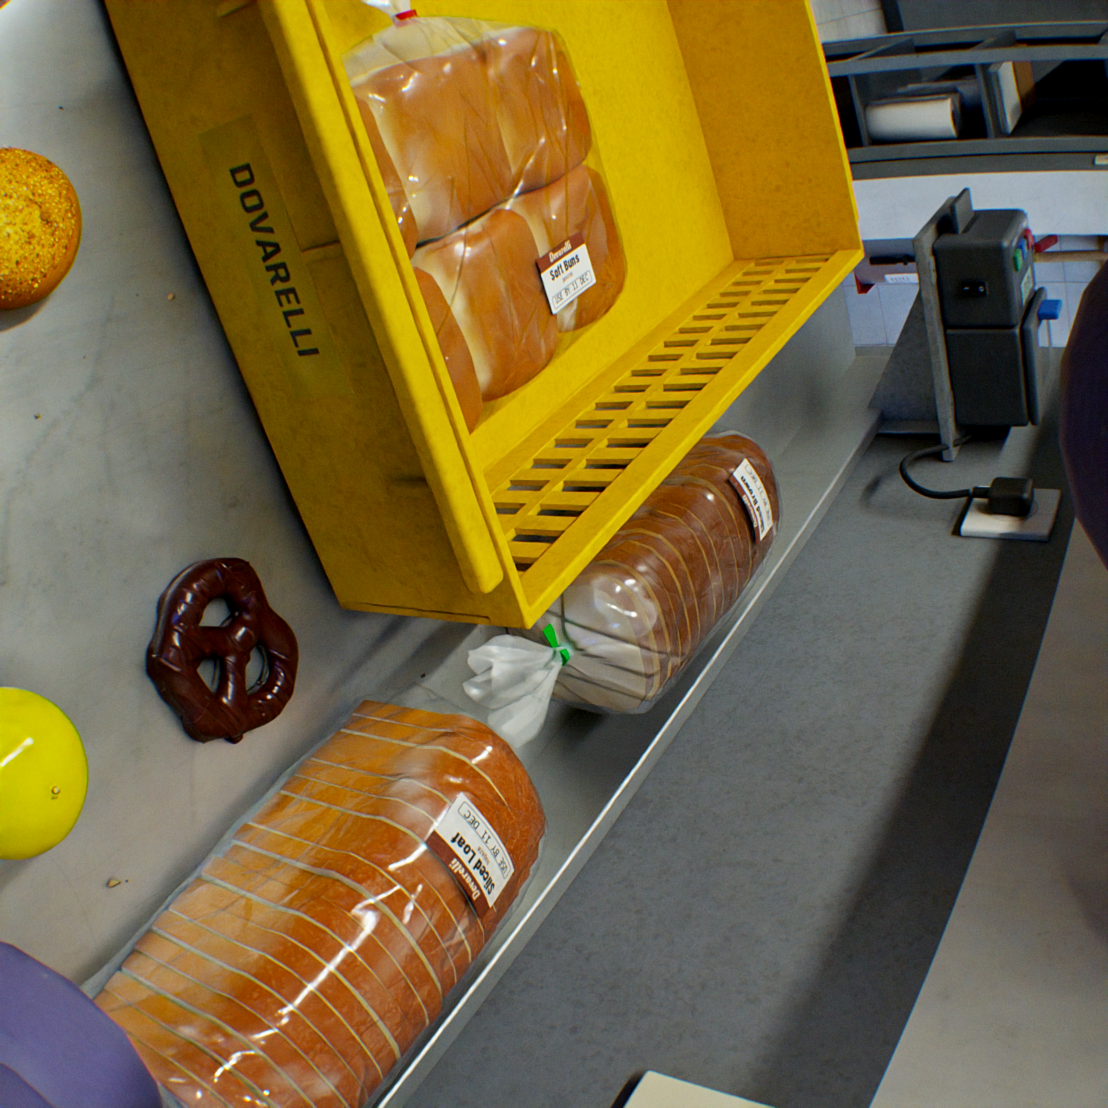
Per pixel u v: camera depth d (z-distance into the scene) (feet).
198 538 1.698
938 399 3.271
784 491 3.361
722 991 1.896
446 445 1.513
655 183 2.717
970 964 1.771
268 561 1.828
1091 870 1.852
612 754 2.479
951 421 3.319
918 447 3.538
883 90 8.506
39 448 1.433
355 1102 1.519
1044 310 3.125
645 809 2.393
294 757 1.910
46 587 1.464
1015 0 12.226
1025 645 2.492
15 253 1.245
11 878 1.426
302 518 1.846
